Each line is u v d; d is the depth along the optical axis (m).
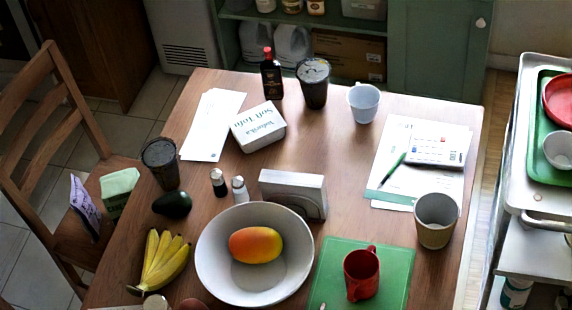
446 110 1.839
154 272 1.449
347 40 2.696
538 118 1.827
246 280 1.490
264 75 1.758
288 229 1.539
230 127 1.774
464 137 1.754
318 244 1.567
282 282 1.484
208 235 1.490
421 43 2.539
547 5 2.709
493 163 2.696
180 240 1.492
